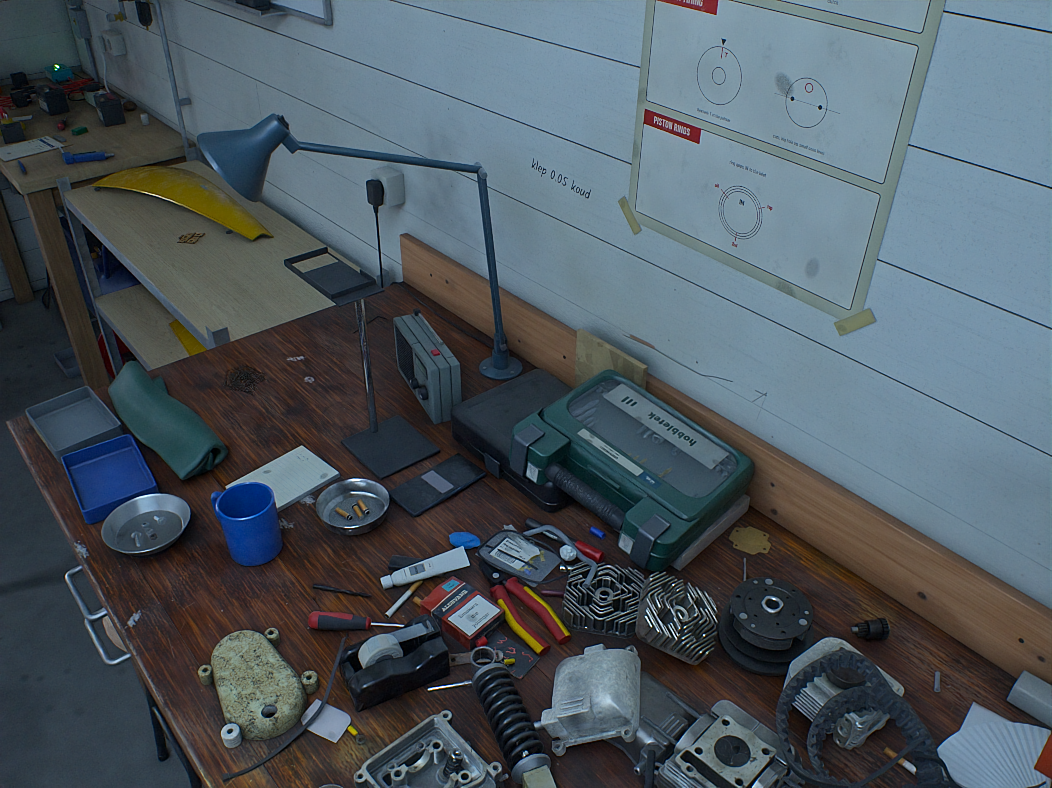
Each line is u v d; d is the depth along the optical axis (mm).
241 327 1896
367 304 1900
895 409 1116
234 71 2353
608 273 1459
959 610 1125
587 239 1468
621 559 1271
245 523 1202
